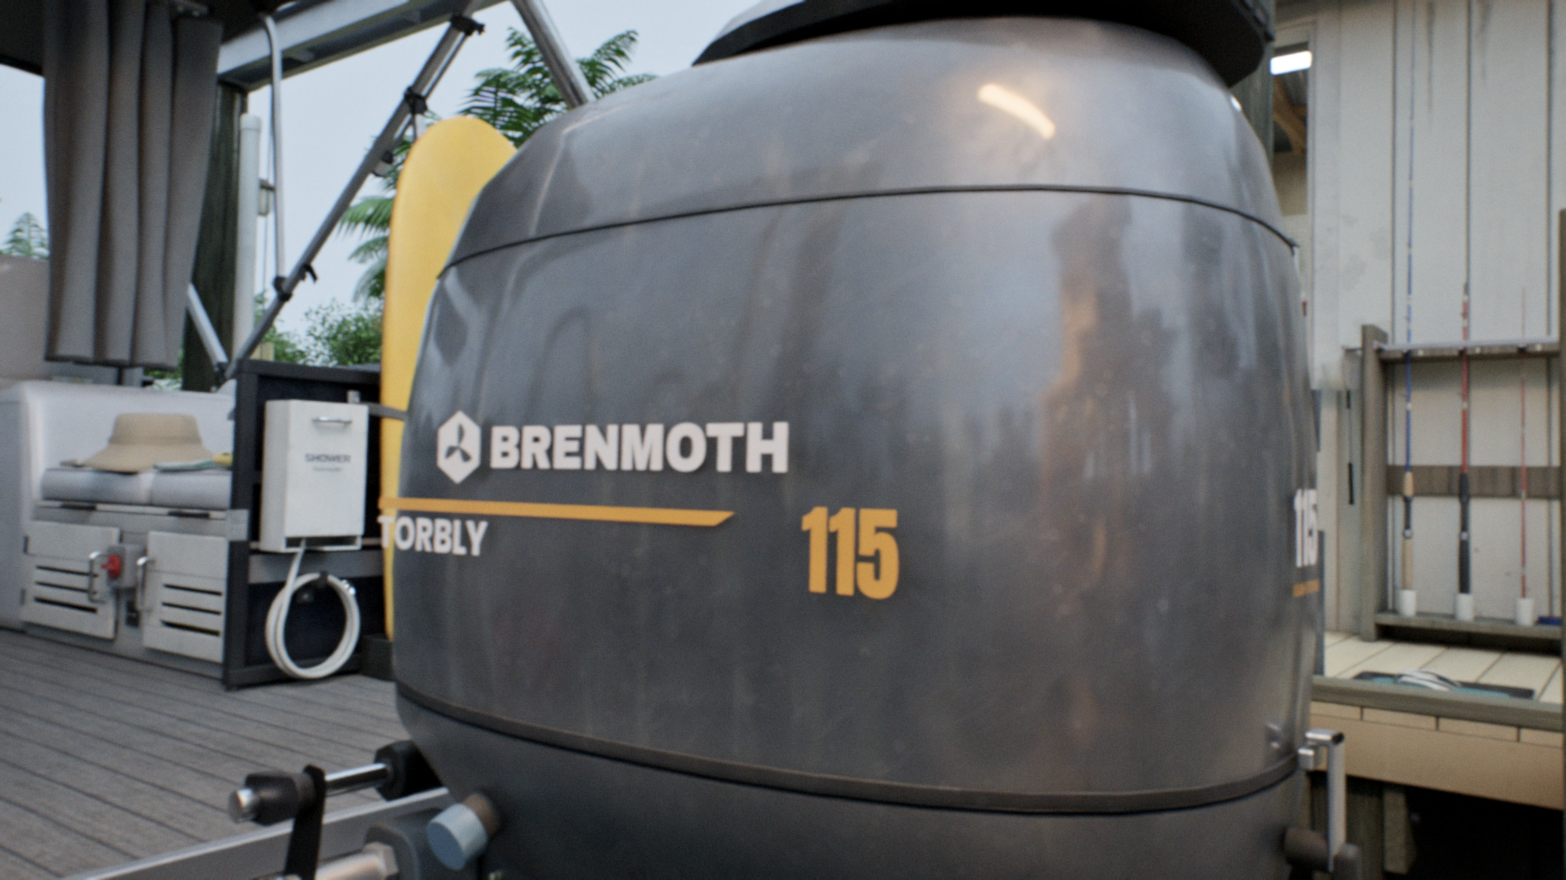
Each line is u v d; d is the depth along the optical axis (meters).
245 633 2.297
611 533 0.686
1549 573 3.400
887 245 0.625
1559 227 1.108
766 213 0.662
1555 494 3.374
